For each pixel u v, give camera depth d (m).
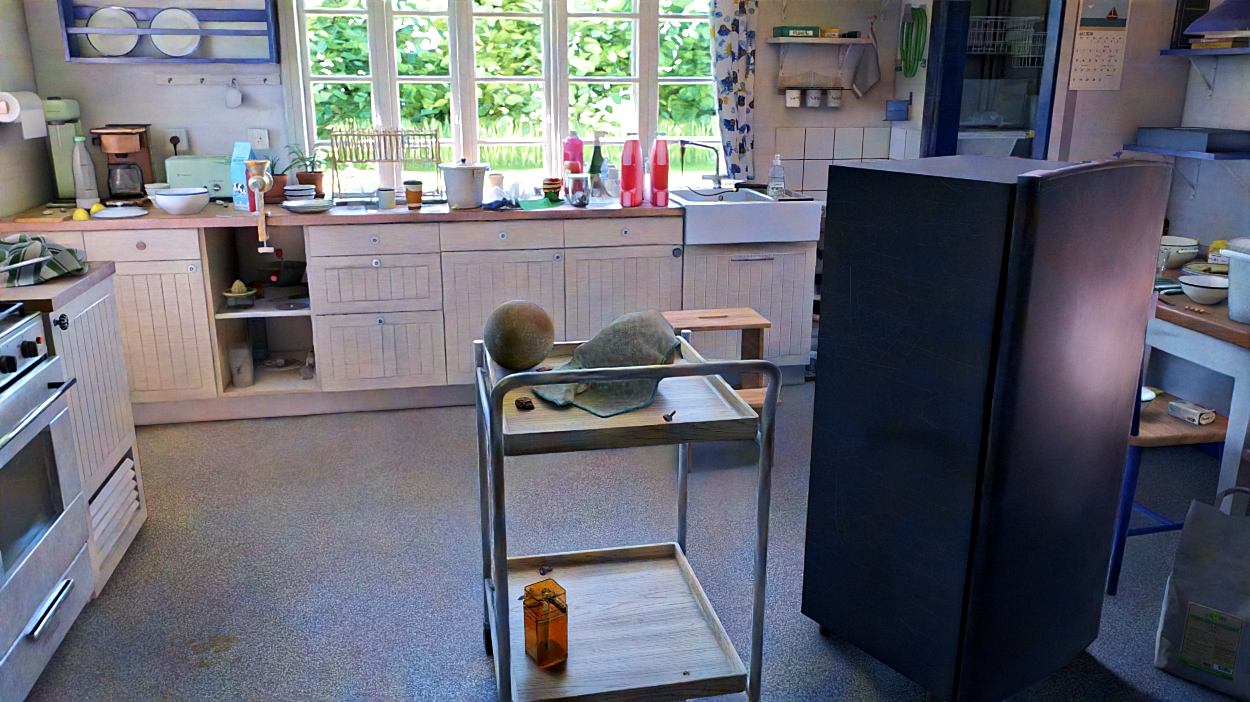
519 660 1.893
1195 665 2.208
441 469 3.398
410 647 2.346
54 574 2.240
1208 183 3.513
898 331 2.014
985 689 2.021
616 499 3.166
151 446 3.594
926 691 2.188
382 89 4.198
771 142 4.627
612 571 2.233
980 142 4.475
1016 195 1.747
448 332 3.900
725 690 1.804
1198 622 2.183
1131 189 1.877
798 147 4.653
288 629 2.419
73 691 2.173
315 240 3.696
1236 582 2.138
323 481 3.294
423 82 4.281
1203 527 2.182
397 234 3.753
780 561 2.768
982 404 1.874
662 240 3.977
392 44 4.206
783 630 2.425
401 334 3.863
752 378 3.574
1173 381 3.729
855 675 2.245
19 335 2.181
